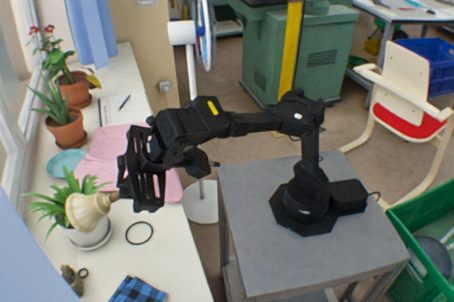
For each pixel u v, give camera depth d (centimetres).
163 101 236.9
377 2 240.2
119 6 186.9
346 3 240.8
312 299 124.1
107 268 79.8
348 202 92.4
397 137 243.9
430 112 151.6
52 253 82.8
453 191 119.5
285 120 58.2
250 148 237.0
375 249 84.7
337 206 93.1
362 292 149.3
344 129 253.2
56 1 154.7
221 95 298.8
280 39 218.8
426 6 261.4
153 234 87.8
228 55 369.5
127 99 141.9
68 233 76.1
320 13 214.5
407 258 81.6
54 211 74.0
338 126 256.5
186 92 304.4
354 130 251.9
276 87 243.3
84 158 107.9
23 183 98.4
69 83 135.1
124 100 140.6
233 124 48.7
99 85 135.9
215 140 245.4
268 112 60.5
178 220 91.3
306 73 244.9
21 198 93.3
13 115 101.7
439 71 202.1
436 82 207.8
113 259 81.9
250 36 257.5
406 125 182.1
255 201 99.1
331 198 94.0
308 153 78.3
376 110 195.2
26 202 102.2
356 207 94.8
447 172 211.3
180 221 91.0
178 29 123.9
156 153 45.3
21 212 90.3
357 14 224.3
